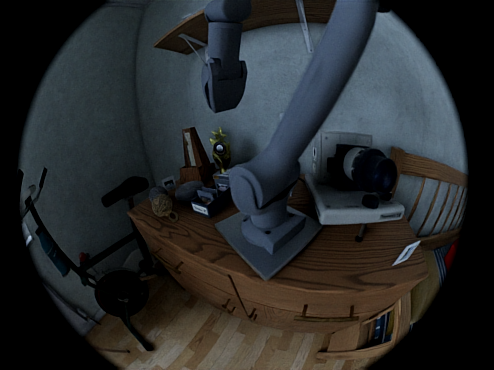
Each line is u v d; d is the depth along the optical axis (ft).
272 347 1.183
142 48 1.706
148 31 1.424
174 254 0.970
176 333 1.408
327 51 0.237
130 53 1.683
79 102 1.067
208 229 0.941
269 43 1.116
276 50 1.138
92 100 1.362
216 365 0.808
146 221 1.049
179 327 1.569
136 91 2.317
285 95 1.373
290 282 0.520
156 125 2.439
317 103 0.355
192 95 1.836
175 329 1.499
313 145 1.144
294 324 0.895
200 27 0.888
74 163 1.293
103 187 2.002
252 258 0.646
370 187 0.489
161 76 1.884
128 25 1.032
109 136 2.011
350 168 0.648
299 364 0.654
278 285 0.522
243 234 0.798
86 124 1.408
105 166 2.024
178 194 1.233
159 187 1.330
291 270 0.581
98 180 1.881
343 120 1.208
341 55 0.219
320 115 0.383
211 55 0.635
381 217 0.494
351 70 0.247
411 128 0.726
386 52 0.462
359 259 0.505
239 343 1.338
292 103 0.417
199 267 0.841
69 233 1.063
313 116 0.389
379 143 1.079
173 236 0.883
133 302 1.513
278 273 0.580
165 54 1.636
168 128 2.323
